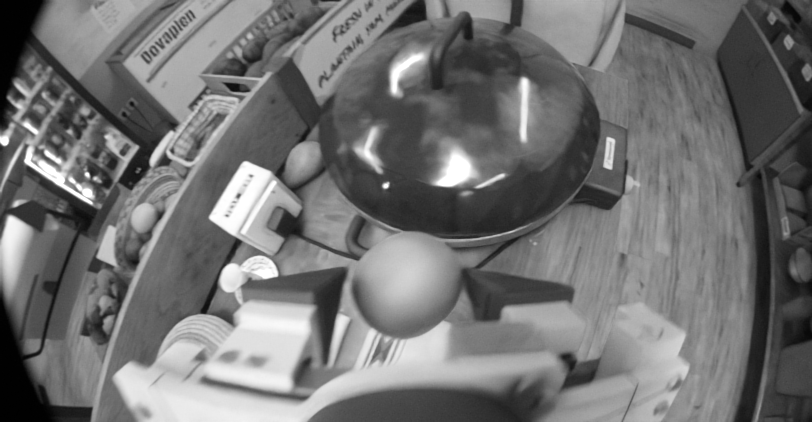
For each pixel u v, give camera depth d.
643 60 1.657
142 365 0.292
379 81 0.354
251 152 0.443
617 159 0.363
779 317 0.661
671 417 0.793
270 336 0.069
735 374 0.789
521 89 0.322
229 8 1.592
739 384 0.760
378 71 0.364
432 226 0.321
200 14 1.406
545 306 0.088
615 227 0.382
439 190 0.308
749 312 0.892
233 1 1.591
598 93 0.494
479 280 0.115
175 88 1.478
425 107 0.321
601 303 0.341
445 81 0.330
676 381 0.057
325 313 0.096
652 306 1.020
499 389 0.051
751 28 1.060
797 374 0.451
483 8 0.600
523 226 0.324
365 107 0.349
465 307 0.363
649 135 1.382
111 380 0.232
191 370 0.060
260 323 0.072
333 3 0.683
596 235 0.382
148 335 0.306
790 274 0.697
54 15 0.657
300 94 0.492
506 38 0.367
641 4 1.667
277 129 0.482
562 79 0.346
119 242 0.414
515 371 0.051
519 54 0.347
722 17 1.317
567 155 0.317
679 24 1.608
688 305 0.987
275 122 0.471
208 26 1.510
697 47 1.662
